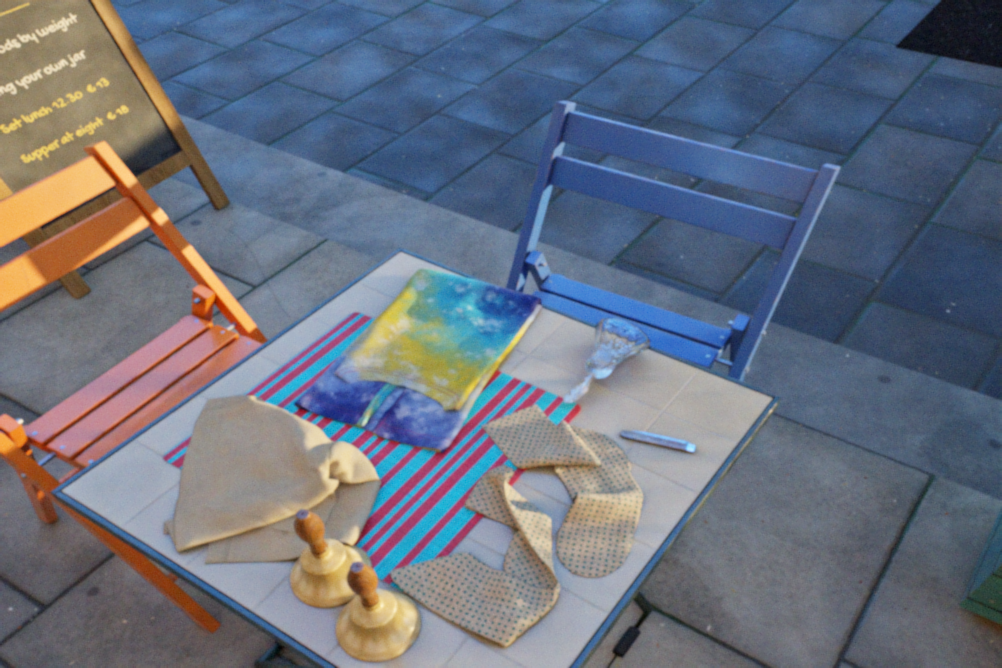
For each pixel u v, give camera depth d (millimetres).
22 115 2068
